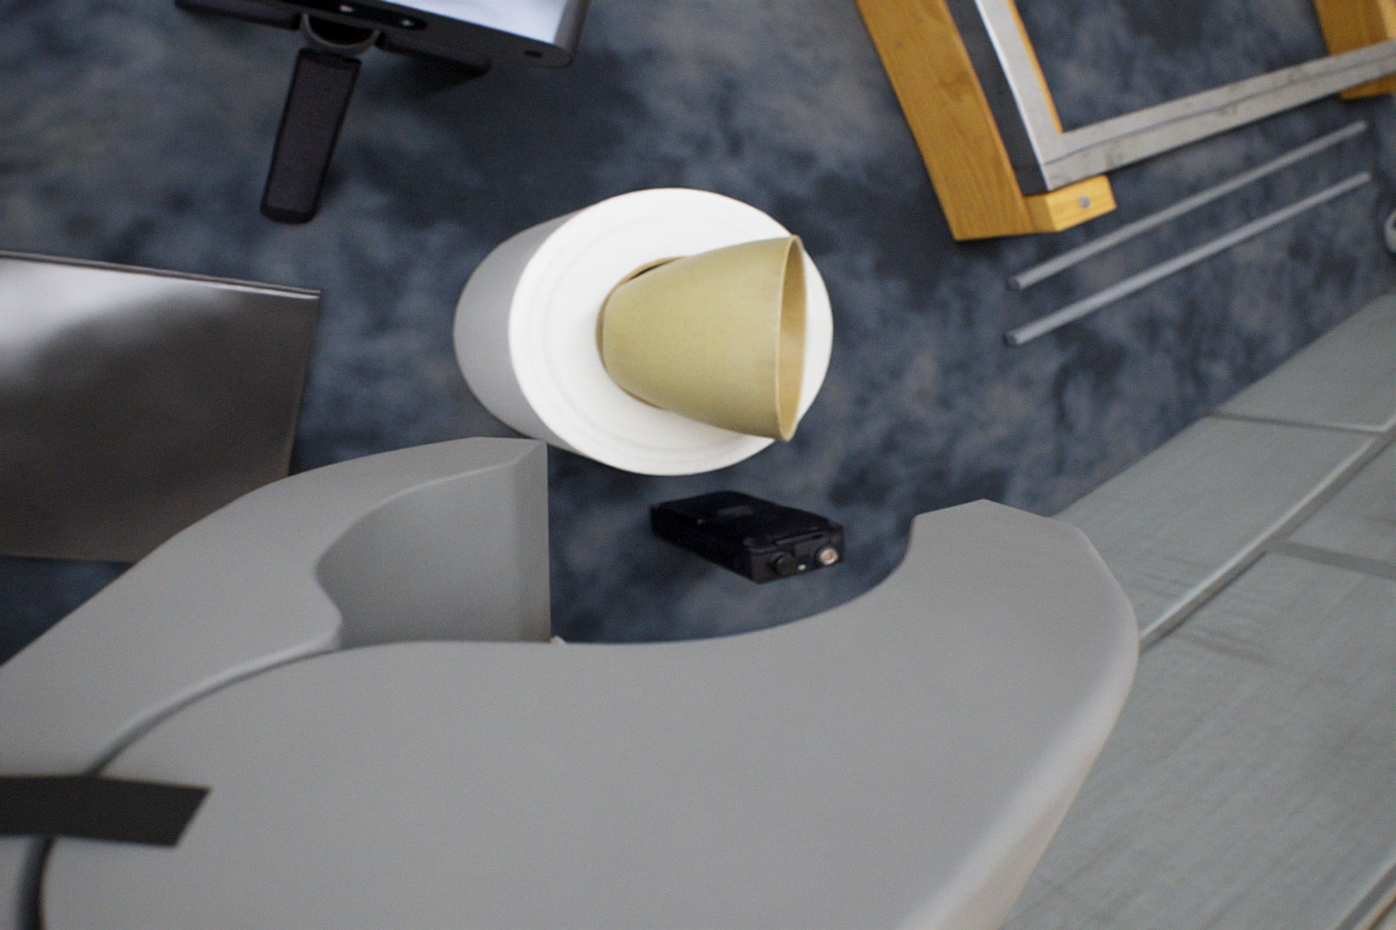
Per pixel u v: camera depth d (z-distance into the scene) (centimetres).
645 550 51.1
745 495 50.4
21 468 34.9
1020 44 44.2
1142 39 61.4
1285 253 75.5
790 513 44.7
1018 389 61.9
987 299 58.9
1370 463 57.6
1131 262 65.1
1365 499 53.8
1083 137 50.0
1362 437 61.1
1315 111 74.6
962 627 7.2
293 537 8.1
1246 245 72.1
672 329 31.4
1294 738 37.6
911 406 57.7
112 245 35.6
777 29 47.7
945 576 8.3
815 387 41.4
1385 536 49.3
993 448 61.9
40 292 33.8
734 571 42.8
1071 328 63.2
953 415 59.5
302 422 41.2
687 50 45.6
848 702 6.1
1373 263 84.7
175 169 36.1
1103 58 59.8
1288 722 38.8
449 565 11.0
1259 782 36.1
